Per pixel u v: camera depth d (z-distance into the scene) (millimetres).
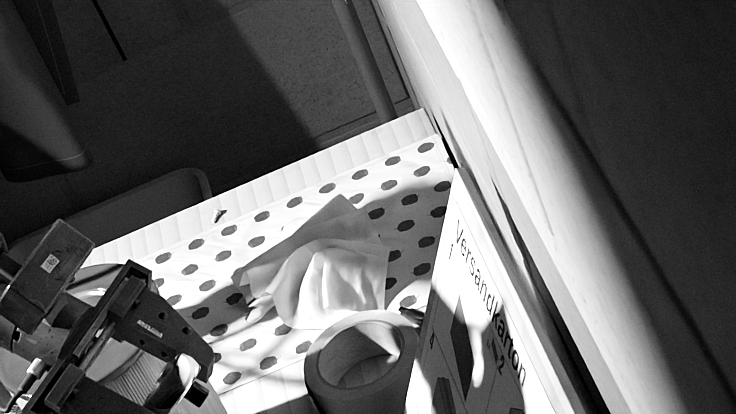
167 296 1786
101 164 2369
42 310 1144
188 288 1784
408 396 1435
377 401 1526
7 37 2009
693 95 393
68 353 1210
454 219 1315
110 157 2366
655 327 660
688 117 411
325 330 1601
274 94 2370
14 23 2014
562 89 636
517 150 958
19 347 1214
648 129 478
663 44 403
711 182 416
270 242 1797
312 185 1846
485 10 802
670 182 479
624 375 902
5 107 2084
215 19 2282
